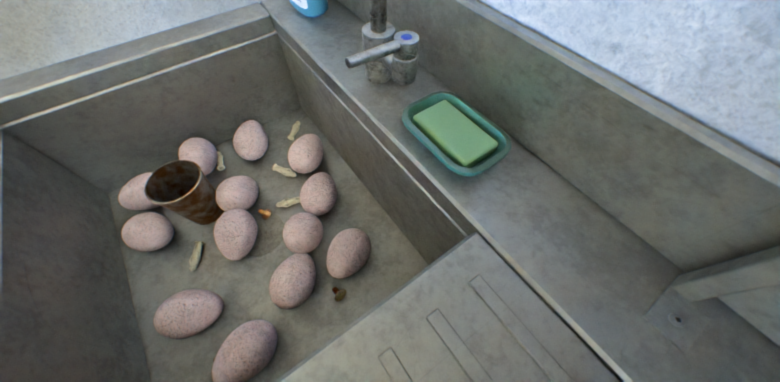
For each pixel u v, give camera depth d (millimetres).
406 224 422
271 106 576
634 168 221
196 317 353
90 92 391
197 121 508
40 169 386
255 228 436
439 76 356
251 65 495
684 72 183
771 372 195
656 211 224
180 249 450
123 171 493
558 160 274
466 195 272
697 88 182
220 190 438
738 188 177
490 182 280
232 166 538
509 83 276
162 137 492
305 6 428
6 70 674
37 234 325
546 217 259
